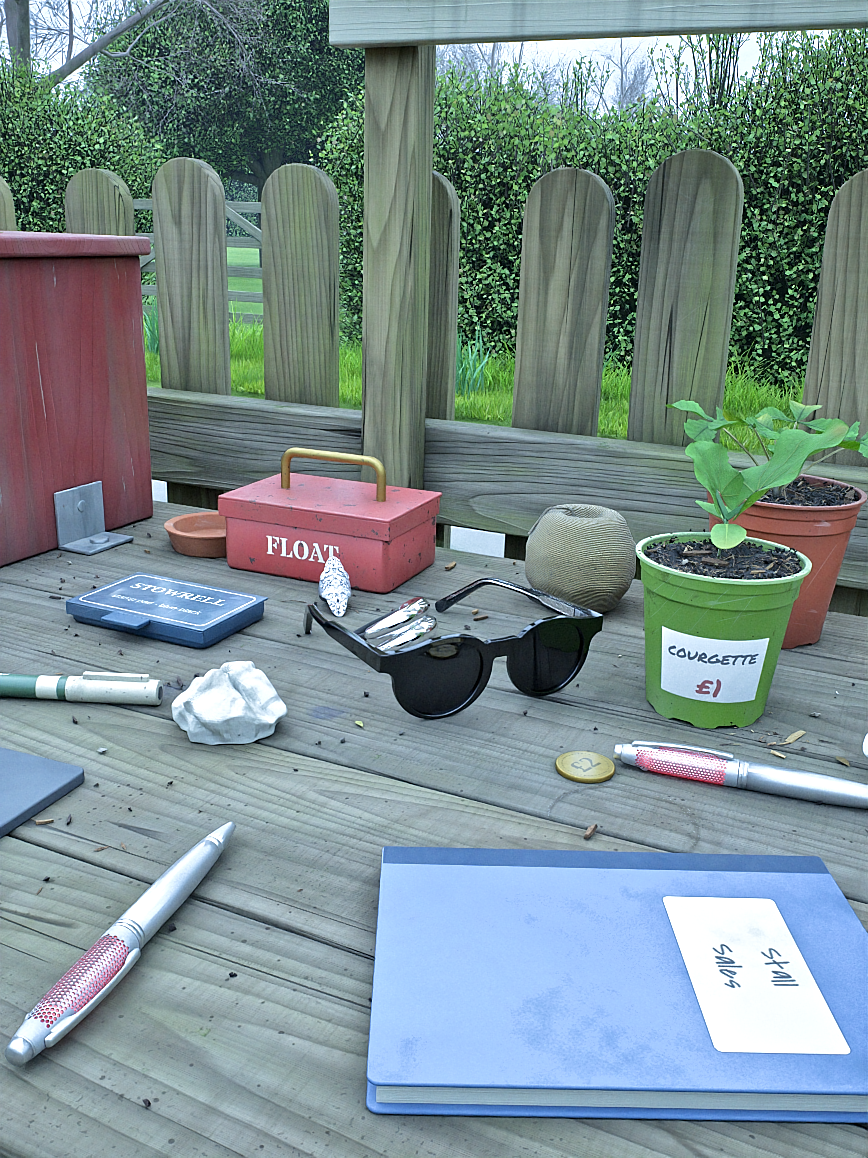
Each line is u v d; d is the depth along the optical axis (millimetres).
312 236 954
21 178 9343
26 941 384
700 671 554
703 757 508
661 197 819
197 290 1021
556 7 726
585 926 382
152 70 19690
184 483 1043
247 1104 316
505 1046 325
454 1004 342
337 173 8252
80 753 519
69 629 672
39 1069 327
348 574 759
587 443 861
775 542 651
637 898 400
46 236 761
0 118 9330
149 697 565
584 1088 311
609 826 471
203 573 787
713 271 818
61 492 820
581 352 879
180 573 785
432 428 913
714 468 575
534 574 724
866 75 6523
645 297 845
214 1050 336
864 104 6524
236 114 21110
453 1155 301
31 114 9533
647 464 841
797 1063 322
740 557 582
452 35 760
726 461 577
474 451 901
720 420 695
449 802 486
